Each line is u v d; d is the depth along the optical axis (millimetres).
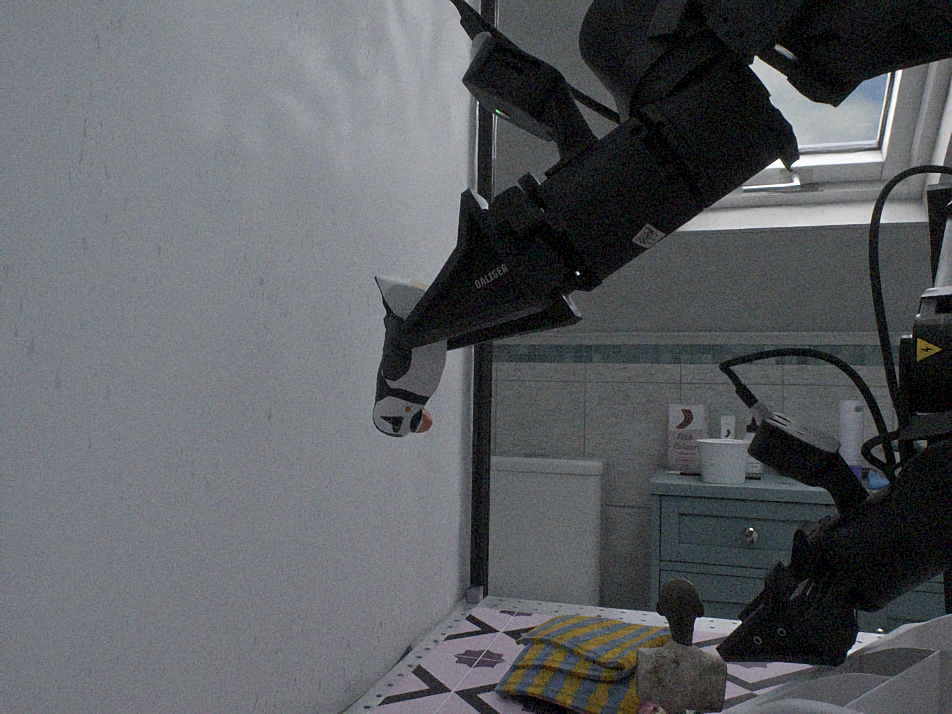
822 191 1677
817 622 399
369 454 669
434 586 847
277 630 534
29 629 329
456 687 670
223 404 467
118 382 378
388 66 704
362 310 656
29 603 329
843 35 286
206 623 452
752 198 1725
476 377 972
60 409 344
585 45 381
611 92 378
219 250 461
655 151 341
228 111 468
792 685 415
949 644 506
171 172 416
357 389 648
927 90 1481
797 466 461
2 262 316
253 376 500
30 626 329
